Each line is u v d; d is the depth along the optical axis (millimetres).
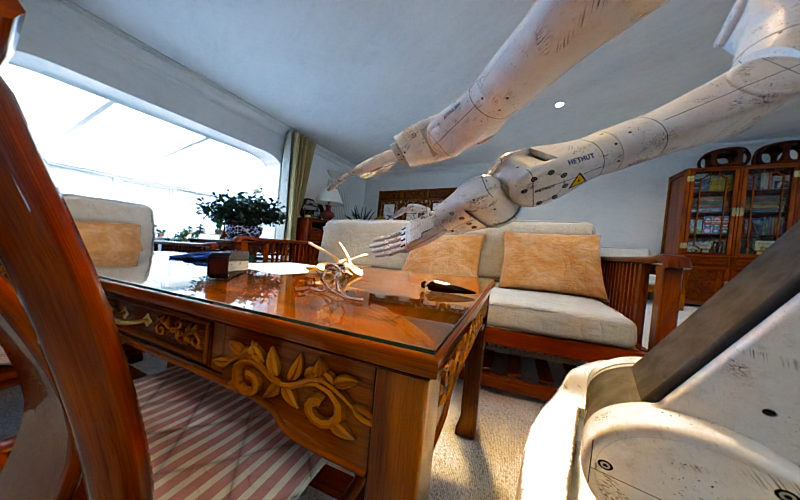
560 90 2207
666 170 3274
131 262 650
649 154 336
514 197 353
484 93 316
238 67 2137
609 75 1995
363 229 1801
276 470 267
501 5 1480
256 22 1687
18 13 90
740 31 385
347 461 213
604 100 2312
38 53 1613
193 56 2036
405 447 186
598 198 3558
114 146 3952
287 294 357
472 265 1277
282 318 235
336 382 213
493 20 1578
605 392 296
